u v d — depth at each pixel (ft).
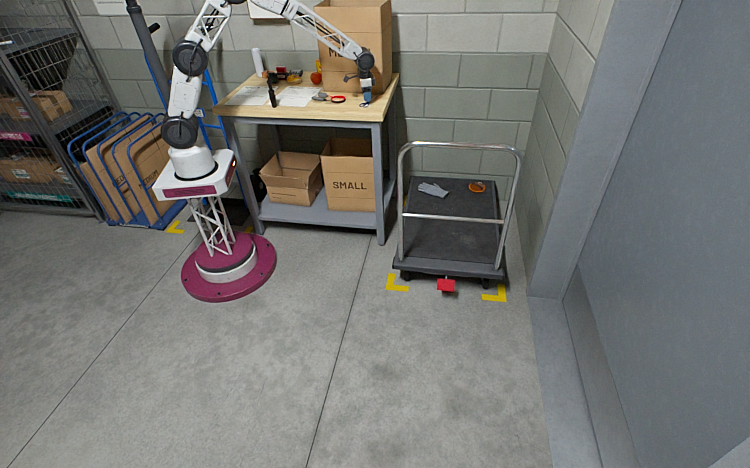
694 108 3.601
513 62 7.364
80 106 9.023
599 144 5.047
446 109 8.160
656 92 4.289
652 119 4.327
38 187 8.780
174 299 7.303
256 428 5.415
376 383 5.861
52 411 5.714
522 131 8.181
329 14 6.297
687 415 3.354
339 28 6.400
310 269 7.779
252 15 7.438
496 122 8.154
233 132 7.115
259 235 8.661
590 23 4.979
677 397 3.507
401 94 8.121
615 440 4.558
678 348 3.549
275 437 5.313
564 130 5.717
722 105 3.234
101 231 8.988
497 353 6.174
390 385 5.828
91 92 9.250
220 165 6.534
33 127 8.191
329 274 7.652
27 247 8.643
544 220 6.413
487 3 6.831
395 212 9.125
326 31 5.870
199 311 7.058
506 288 7.205
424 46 7.453
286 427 5.411
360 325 6.688
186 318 6.946
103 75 8.908
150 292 7.462
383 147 8.981
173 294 7.401
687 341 3.433
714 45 3.394
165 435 5.389
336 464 5.026
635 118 4.722
